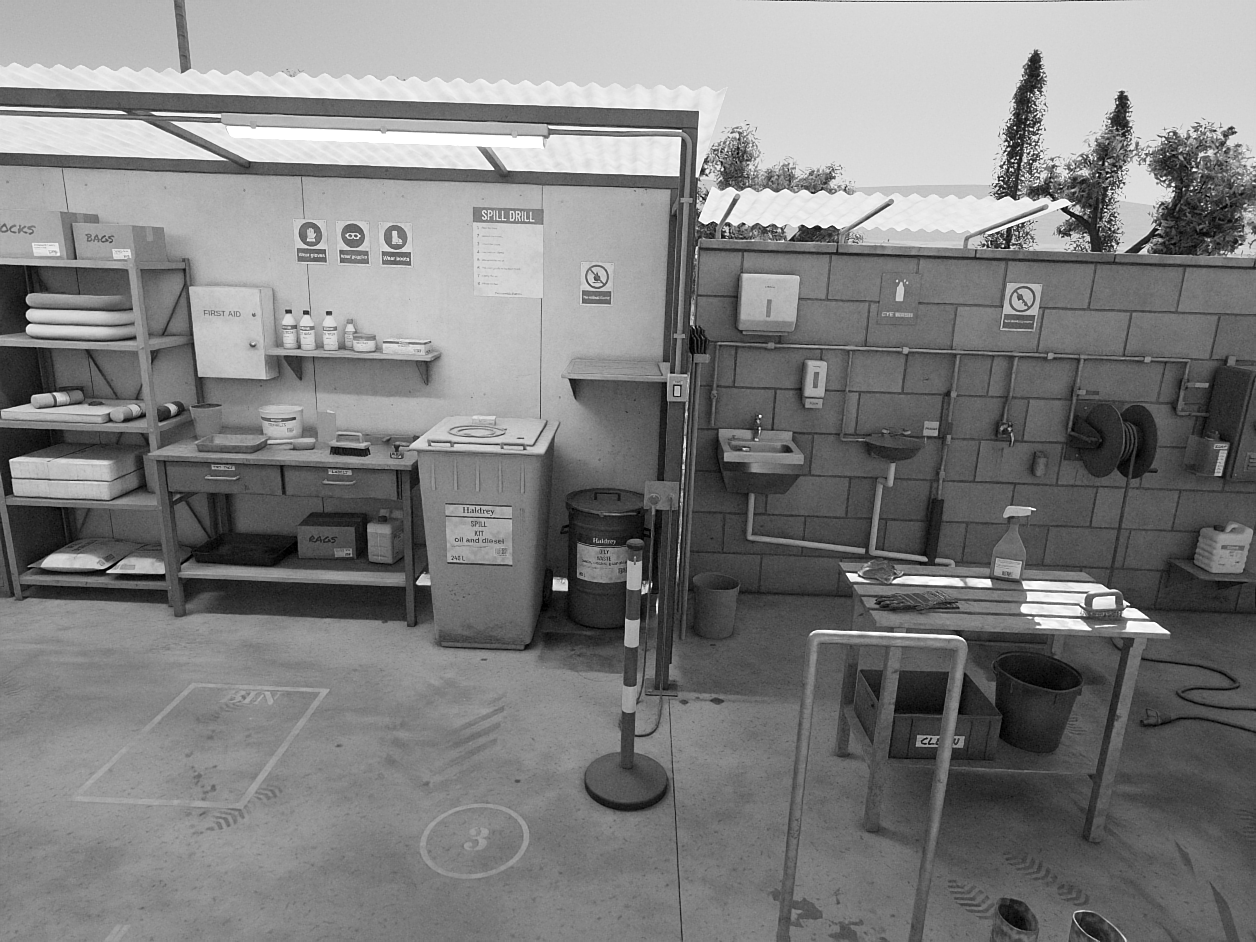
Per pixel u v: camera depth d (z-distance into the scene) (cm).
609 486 444.4
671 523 332.3
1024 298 414.8
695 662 378.7
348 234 412.6
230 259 417.5
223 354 415.2
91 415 395.4
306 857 249.0
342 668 361.9
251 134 297.3
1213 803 290.4
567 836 262.0
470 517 362.7
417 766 294.9
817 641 184.8
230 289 406.6
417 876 243.0
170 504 391.6
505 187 405.2
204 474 384.1
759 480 412.3
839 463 440.0
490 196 406.5
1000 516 445.6
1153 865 258.7
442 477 357.2
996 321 418.4
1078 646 409.2
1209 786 300.0
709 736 320.0
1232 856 264.0
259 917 226.2
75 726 311.9
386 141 298.2
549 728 321.5
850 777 297.5
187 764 291.5
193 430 441.7
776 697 350.6
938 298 416.2
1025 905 193.7
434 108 293.3
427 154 381.7
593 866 249.5
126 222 414.0
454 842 257.6
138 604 418.6
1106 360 422.4
